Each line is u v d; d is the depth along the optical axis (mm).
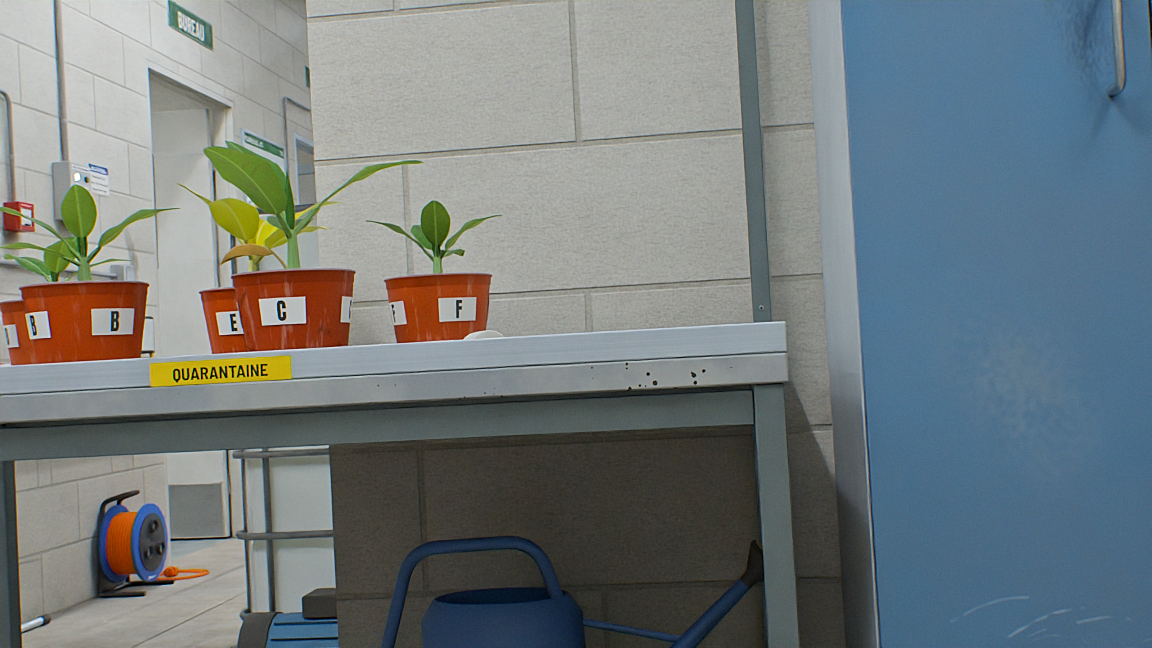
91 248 4809
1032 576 1322
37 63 4511
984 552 1328
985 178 1335
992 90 1336
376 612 1913
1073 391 1321
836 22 1405
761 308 1802
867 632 1461
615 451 1875
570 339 1316
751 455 1851
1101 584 1314
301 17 7377
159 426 1381
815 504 1839
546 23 1899
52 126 4585
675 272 1869
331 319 1474
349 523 1921
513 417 1335
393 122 1924
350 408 1881
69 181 4555
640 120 1879
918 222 1342
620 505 1873
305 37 7427
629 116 1881
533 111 1899
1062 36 1328
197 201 6223
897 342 1343
